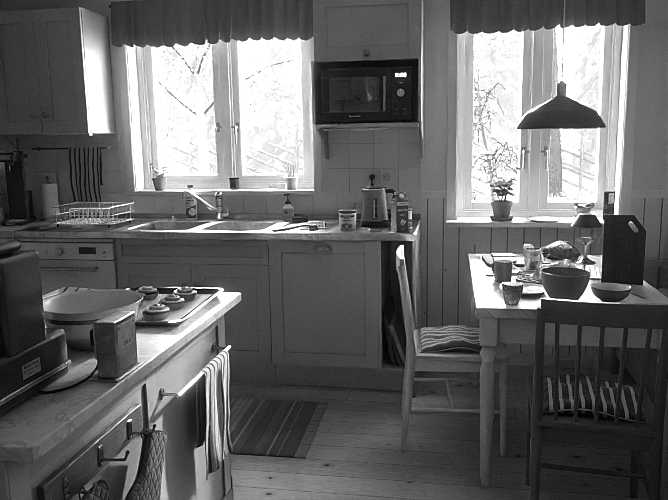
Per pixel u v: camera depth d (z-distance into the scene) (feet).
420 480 8.892
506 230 12.924
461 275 13.213
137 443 5.634
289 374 12.346
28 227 12.922
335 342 11.897
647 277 12.627
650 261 12.335
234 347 12.240
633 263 9.287
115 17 13.331
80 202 13.790
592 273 10.002
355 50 11.788
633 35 11.954
